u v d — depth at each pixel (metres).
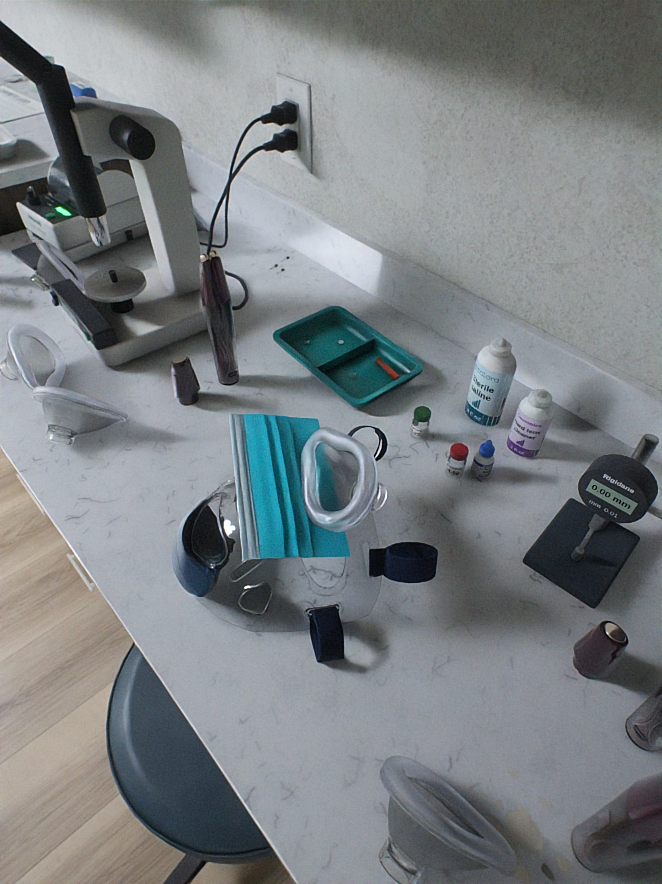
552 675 0.515
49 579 1.578
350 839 0.430
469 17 0.621
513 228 0.703
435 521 0.628
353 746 0.473
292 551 0.493
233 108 1.005
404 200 0.812
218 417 0.737
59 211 0.958
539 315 0.737
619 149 0.573
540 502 0.648
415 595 0.567
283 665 0.518
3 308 0.898
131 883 1.130
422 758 0.467
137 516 0.629
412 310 0.882
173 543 0.570
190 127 1.138
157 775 0.762
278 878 1.136
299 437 0.592
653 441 0.508
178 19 1.000
